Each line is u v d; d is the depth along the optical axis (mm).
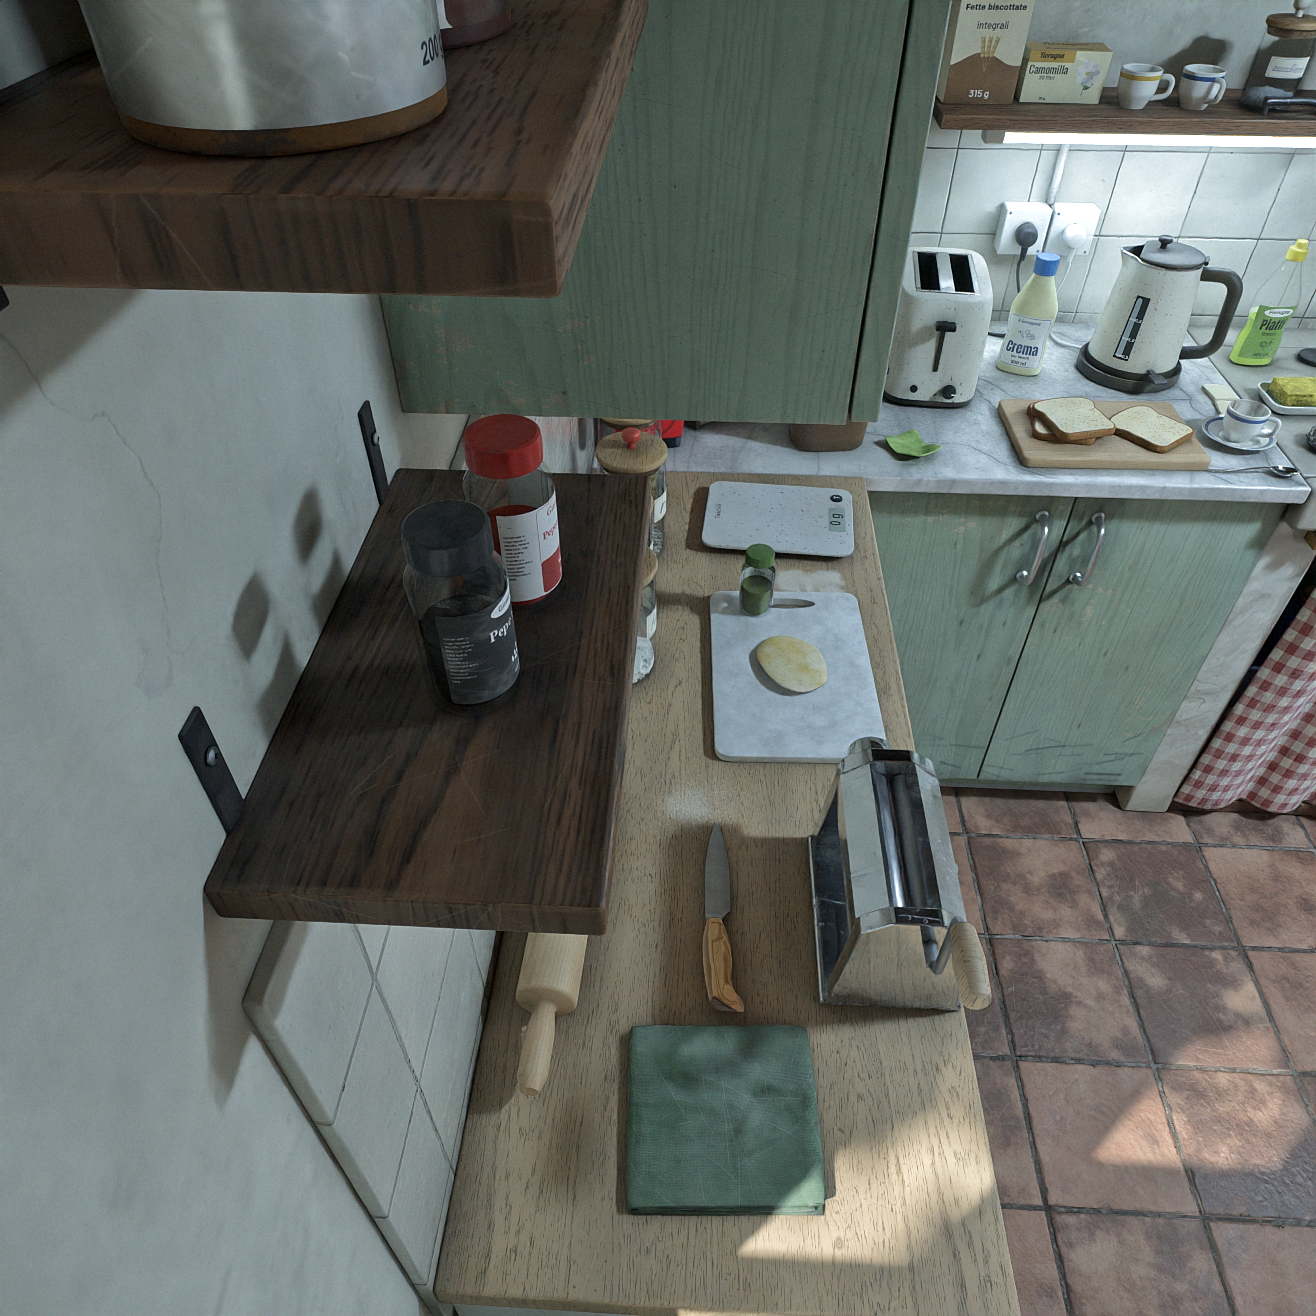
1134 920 1959
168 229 202
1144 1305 1473
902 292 1622
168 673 349
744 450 1605
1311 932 1939
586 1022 882
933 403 1695
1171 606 1741
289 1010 445
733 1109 818
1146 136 1609
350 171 205
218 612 384
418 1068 669
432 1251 726
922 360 1647
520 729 441
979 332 1609
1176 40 1635
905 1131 812
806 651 1217
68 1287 305
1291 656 1772
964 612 1776
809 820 1049
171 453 346
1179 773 2061
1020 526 1640
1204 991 1847
